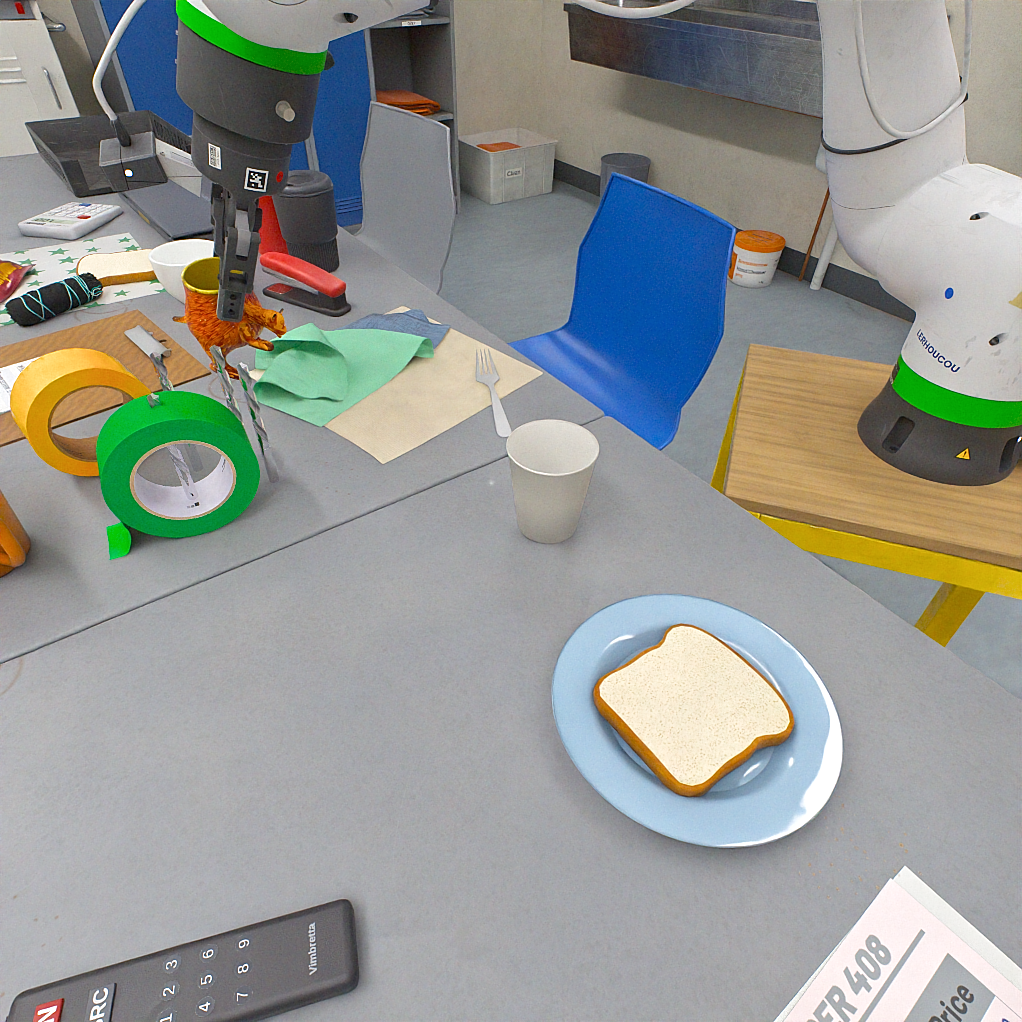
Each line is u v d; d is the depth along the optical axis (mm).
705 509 658
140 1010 344
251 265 574
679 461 1918
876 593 1555
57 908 393
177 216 1171
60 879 405
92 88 2677
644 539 625
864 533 662
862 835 428
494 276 2869
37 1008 343
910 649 536
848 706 497
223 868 409
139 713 486
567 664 500
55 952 377
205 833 424
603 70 3334
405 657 524
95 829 426
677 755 442
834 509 670
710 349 1116
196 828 426
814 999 364
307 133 549
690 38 2438
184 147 1469
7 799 440
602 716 477
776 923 391
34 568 590
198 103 503
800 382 850
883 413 731
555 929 386
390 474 693
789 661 505
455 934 384
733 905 397
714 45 2374
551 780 451
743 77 2338
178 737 472
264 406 784
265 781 449
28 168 1441
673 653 503
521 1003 361
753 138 2823
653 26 2541
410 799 441
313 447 726
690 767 436
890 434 725
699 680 486
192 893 399
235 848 418
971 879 411
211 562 597
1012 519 662
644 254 1241
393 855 415
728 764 438
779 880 408
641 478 693
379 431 748
